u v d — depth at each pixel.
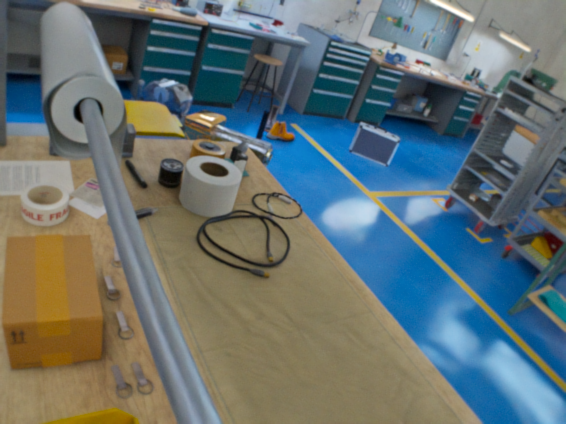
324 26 4.936
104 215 0.967
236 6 4.185
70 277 0.630
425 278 2.837
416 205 3.835
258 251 1.042
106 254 0.863
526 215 3.273
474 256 3.351
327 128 4.883
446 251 3.266
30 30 3.560
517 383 2.186
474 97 6.319
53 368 0.607
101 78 0.512
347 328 0.906
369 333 0.913
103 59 0.613
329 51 4.613
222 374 0.710
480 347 2.373
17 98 3.194
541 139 3.148
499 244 3.721
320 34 4.607
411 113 6.296
